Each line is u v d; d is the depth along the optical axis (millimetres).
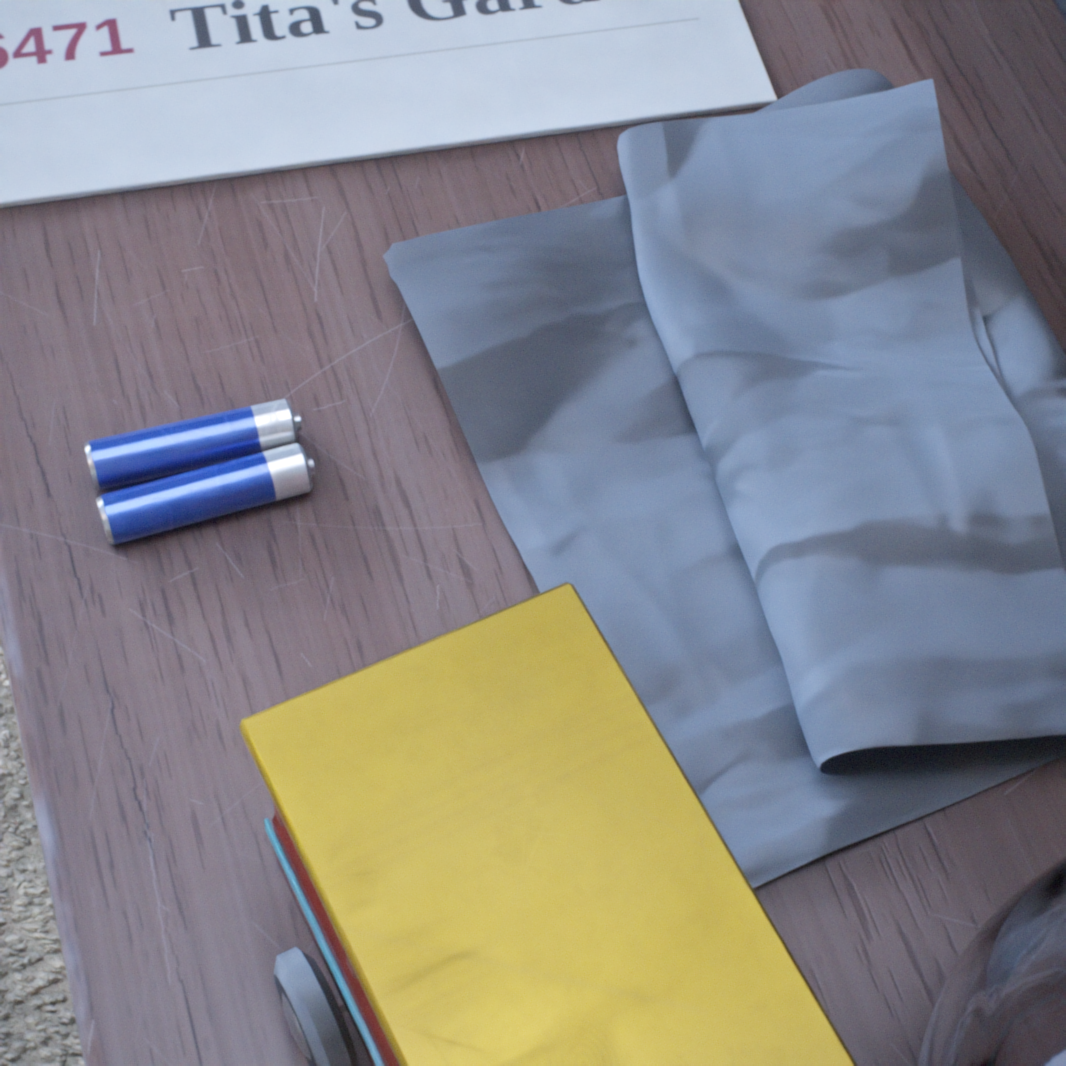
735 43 474
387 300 429
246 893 357
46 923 1065
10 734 1120
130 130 446
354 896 288
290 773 297
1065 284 445
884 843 371
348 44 465
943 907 365
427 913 287
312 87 457
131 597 387
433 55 465
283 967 329
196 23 465
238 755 371
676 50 471
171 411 410
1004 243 450
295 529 398
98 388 412
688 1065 279
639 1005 283
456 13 472
